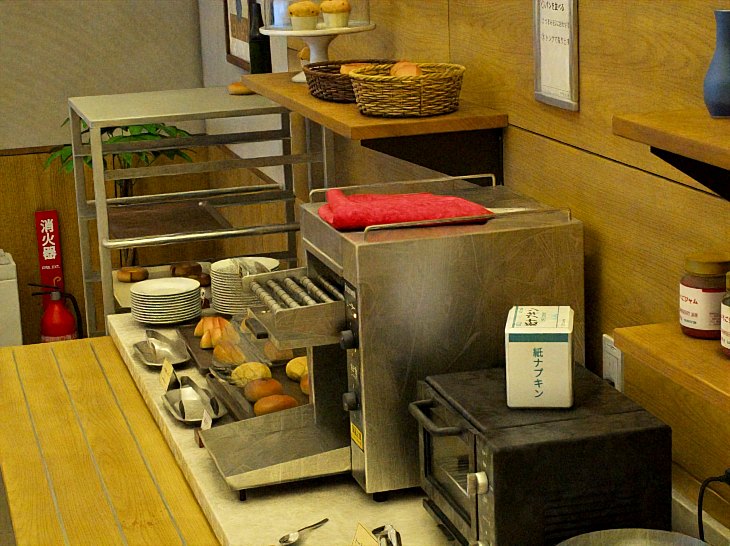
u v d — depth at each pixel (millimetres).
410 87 2949
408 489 2670
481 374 2495
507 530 2193
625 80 2480
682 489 2434
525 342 2292
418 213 2614
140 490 2858
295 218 4750
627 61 2466
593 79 2595
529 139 2890
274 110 4008
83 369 3609
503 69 2979
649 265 2465
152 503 2794
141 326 3755
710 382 1882
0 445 3127
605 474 2214
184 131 5759
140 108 4068
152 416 3262
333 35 3589
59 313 5859
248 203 4501
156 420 3181
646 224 2460
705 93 1993
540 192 2865
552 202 2816
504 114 2975
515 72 2922
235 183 5585
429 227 2605
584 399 2354
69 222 5961
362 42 3869
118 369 3598
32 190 5900
